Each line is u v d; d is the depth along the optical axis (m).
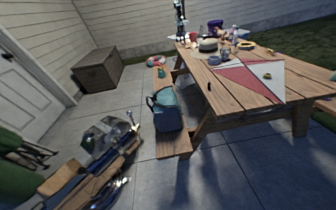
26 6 1.823
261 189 0.953
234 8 3.319
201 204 0.935
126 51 3.620
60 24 2.325
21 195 1.119
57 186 0.763
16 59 1.638
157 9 3.095
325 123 1.285
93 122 1.815
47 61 1.892
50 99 1.946
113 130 0.934
